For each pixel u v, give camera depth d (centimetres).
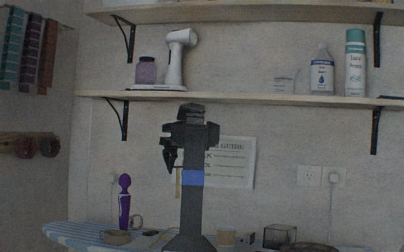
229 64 154.1
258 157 151.6
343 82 143.4
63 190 169.2
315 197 146.3
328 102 124.6
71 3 162.0
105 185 167.1
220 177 154.2
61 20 157.4
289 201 148.7
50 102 157.3
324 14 133.9
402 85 137.8
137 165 163.9
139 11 142.7
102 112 167.9
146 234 138.9
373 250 140.6
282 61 149.0
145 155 163.0
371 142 140.6
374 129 140.3
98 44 168.4
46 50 139.7
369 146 141.3
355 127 142.5
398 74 138.1
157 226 162.0
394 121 138.8
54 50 143.9
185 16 148.4
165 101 160.7
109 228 147.1
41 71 141.9
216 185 154.0
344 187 143.0
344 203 143.6
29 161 147.2
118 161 166.1
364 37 129.3
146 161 162.9
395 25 136.6
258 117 151.5
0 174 132.0
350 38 129.0
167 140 117.3
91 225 149.3
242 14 142.2
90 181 169.6
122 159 165.6
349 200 143.1
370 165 141.2
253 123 152.0
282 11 134.9
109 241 126.2
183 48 158.7
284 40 148.7
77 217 171.6
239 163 152.4
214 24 155.5
